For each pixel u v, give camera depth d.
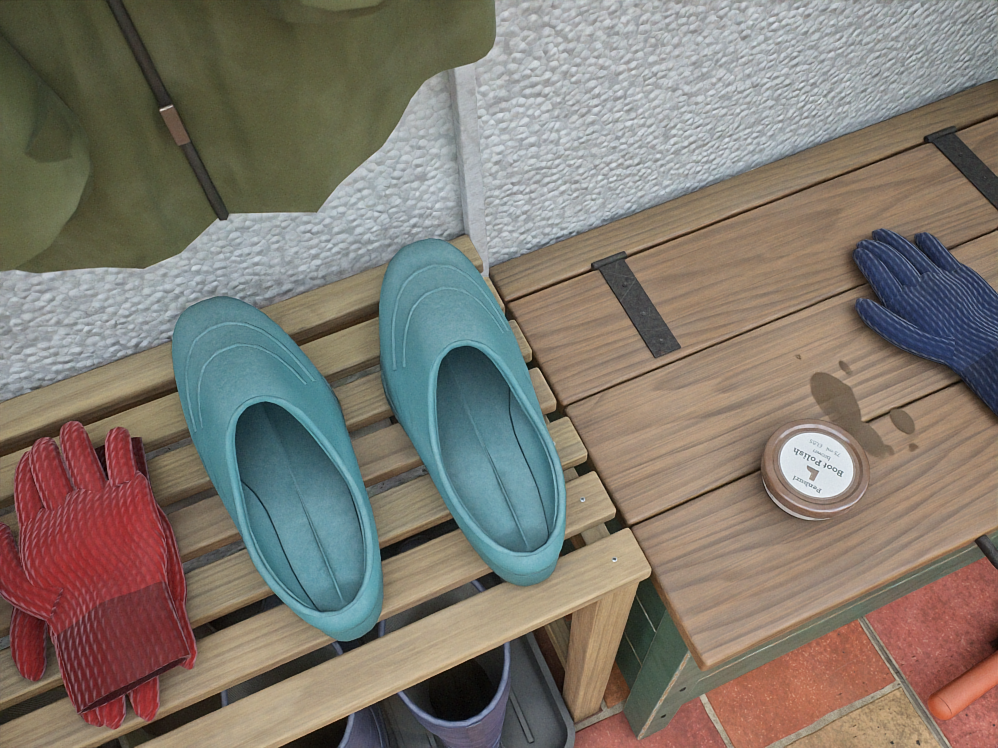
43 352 0.706
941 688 1.019
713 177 0.897
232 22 0.383
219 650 0.604
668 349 0.783
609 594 0.627
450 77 0.644
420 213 0.759
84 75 0.380
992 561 0.692
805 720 1.060
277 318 0.741
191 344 0.648
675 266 0.831
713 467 0.727
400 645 0.602
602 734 1.059
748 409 0.753
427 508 0.652
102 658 0.556
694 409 0.755
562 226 0.857
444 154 0.715
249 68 0.406
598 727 1.063
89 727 0.582
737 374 0.771
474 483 0.628
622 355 0.784
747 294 0.813
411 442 0.680
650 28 0.699
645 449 0.737
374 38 0.440
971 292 0.780
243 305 0.672
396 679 0.591
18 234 0.344
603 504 0.650
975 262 0.824
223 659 0.601
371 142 0.493
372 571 0.585
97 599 0.569
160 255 0.484
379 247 0.772
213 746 0.574
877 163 0.889
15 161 0.333
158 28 0.392
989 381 0.740
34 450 0.631
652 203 0.889
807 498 0.679
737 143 0.868
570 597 0.616
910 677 1.082
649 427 0.747
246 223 0.686
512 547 0.602
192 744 0.575
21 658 0.587
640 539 0.698
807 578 0.679
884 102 0.918
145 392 0.717
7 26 0.343
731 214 0.863
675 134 0.817
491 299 0.678
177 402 0.703
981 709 1.061
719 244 0.843
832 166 0.888
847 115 0.909
